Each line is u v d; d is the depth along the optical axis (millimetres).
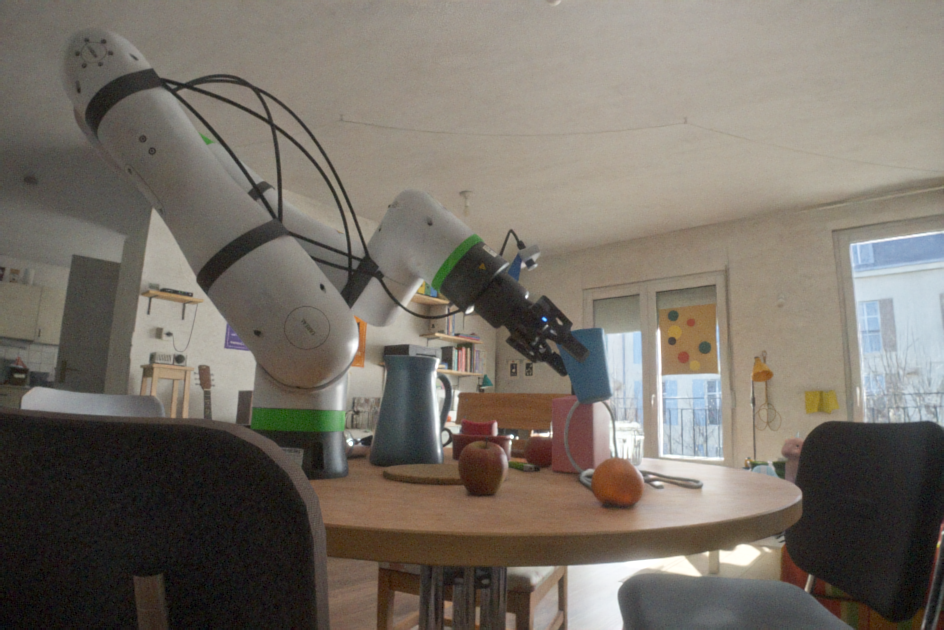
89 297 4382
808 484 1140
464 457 637
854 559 919
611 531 452
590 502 602
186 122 607
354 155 3517
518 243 827
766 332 4135
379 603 1329
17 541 320
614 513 535
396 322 4842
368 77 2668
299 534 305
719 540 491
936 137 2874
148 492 302
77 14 2116
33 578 317
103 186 4019
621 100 2803
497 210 4410
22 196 4177
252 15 2205
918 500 754
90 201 4327
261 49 2439
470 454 634
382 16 2227
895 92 2506
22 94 2695
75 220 4795
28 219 4747
